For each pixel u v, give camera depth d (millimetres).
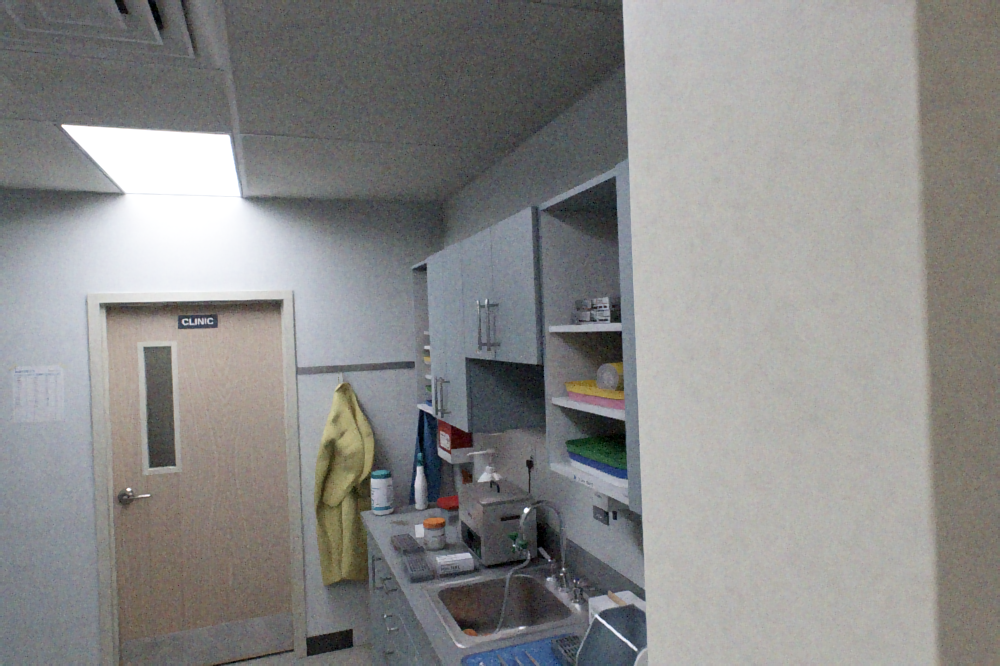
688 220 243
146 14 1543
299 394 3671
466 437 3544
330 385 3730
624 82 1957
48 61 1782
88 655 3308
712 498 236
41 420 3247
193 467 3559
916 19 158
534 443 2731
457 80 2025
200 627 3564
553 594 2183
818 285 187
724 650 233
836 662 187
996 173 167
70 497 3287
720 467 231
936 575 158
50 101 2074
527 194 2700
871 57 169
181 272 3471
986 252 165
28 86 1949
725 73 221
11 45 1680
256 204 3603
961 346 162
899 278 164
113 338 3434
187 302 3512
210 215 3522
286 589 3719
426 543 2680
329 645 3712
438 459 3833
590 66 1957
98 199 3342
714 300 231
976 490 163
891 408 167
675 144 249
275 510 3703
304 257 3688
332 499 3648
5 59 1761
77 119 2249
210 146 2628
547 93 2169
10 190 3214
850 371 178
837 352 182
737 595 225
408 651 2363
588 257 1846
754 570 217
